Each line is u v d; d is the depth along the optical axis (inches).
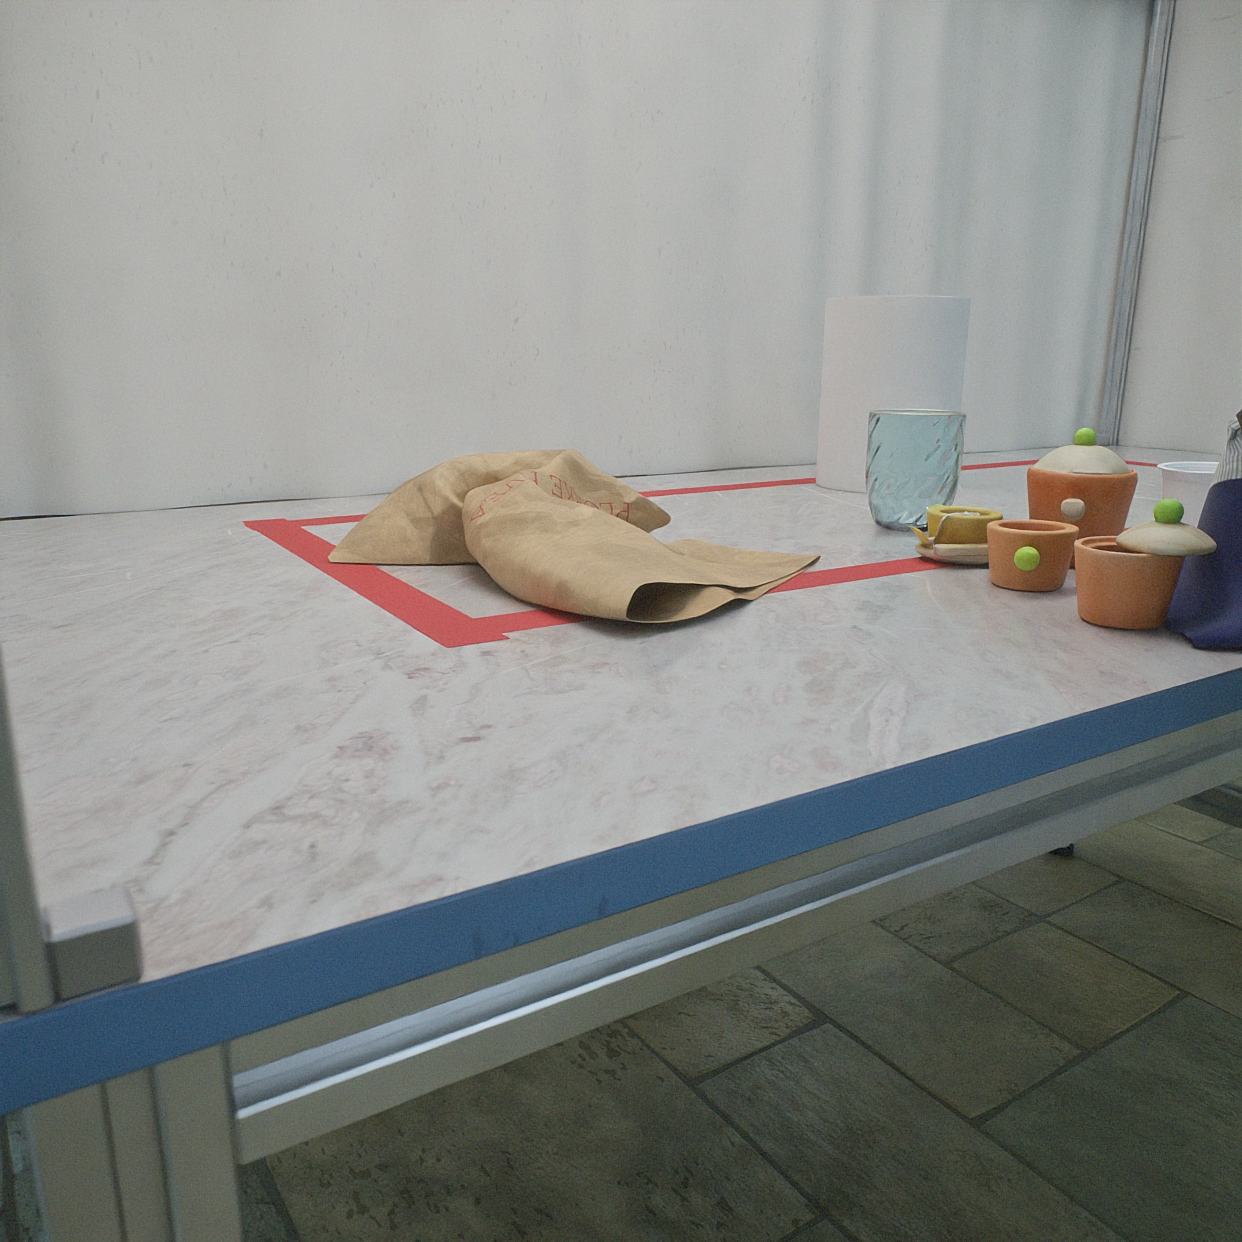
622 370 48.15
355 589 26.06
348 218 39.69
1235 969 59.70
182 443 38.45
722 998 56.65
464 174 41.87
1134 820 78.47
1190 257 62.45
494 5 41.03
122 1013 9.99
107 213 35.33
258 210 38.12
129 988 10.00
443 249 42.02
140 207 35.95
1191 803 64.01
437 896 11.64
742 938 15.00
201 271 37.56
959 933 63.13
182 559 29.55
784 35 48.46
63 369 35.76
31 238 34.48
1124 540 22.71
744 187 49.51
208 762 15.30
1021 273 60.35
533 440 45.92
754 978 58.48
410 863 12.38
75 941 9.64
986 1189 43.92
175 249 36.93
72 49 33.80
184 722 16.90
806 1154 45.76
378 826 13.32
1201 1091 49.84
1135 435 66.44
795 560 29.30
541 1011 13.29
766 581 26.95
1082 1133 47.11
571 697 18.25
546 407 45.87
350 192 39.55
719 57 46.99
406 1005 12.17
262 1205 42.79
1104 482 28.29
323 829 13.22
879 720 17.26
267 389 39.78
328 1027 11.68
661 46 45.17
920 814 16.00
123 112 35.04
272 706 17.67
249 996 10.65
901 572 28.60
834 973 58.99
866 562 29.93
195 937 10.80
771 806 14.15
